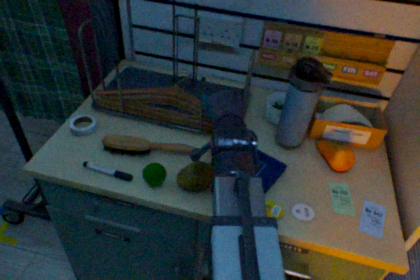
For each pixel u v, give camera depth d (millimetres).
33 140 2208
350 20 1000
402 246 765
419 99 905
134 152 906
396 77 1074
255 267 409
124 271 1135
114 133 978
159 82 1162
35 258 1632
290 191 860
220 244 457
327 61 1053
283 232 771
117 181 849
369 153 981
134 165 892
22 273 1577
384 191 880
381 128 980
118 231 971
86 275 1238
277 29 1056
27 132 2259
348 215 817
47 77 1242
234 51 1153
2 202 1850
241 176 501
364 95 1145
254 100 1140
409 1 947
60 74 1234
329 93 1165
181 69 1142
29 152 1337
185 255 963
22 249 1661
